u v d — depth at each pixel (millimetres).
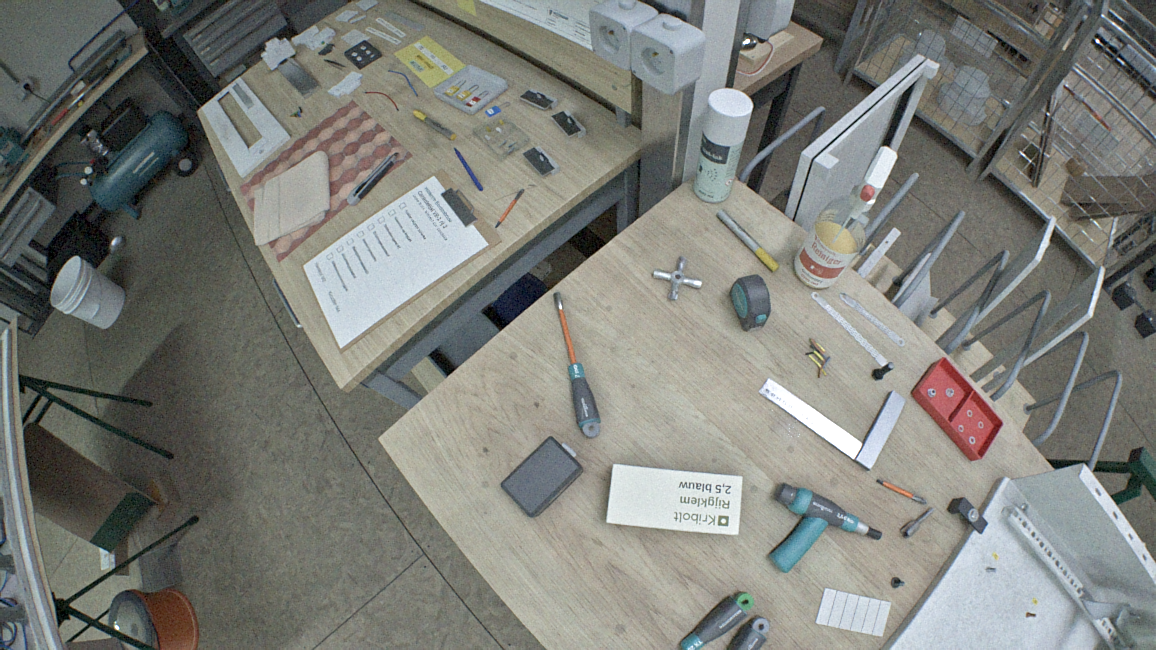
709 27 528
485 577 591
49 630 564
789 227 755
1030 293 1587
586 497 622
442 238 762
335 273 755
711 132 640
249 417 1615
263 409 1623
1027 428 1391
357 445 1551
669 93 537
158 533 1452
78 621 1289
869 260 1081
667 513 556
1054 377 1447
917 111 1829
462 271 739
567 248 1518
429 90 921
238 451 1566
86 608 1316
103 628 763
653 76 534
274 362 1693
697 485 566
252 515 1473
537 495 581
